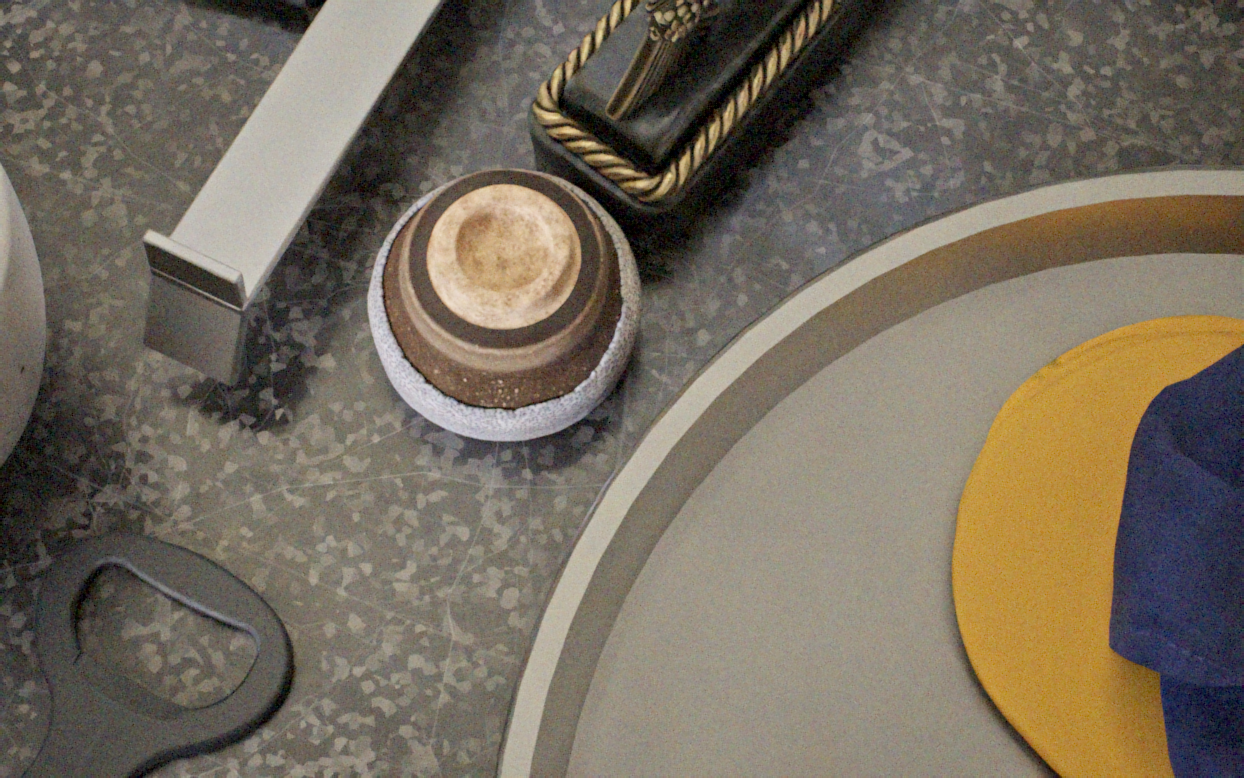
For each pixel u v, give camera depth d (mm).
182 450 530
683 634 513
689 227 551
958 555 513
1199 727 482
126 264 546
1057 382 528
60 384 536
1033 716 501
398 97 562
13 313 469
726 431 522
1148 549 492
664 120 526
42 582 515
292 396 535
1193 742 481
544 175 529
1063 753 498
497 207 503
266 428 532
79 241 548
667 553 519
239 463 529
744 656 511
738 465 527
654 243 543
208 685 511
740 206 553
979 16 571
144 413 533
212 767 505
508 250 502
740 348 516
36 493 526
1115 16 571
